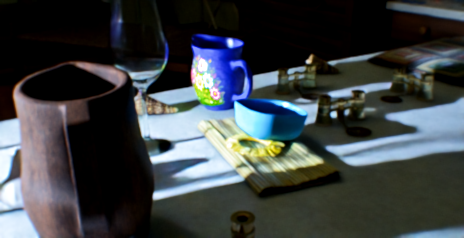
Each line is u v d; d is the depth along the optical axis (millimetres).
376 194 570
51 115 394
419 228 499
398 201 553
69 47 2339
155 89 2501
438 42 1229
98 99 404
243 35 2420
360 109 785
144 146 473
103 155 417
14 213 544
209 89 817
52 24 3250
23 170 436
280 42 2471
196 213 537
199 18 4447
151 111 824
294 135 671
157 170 639
